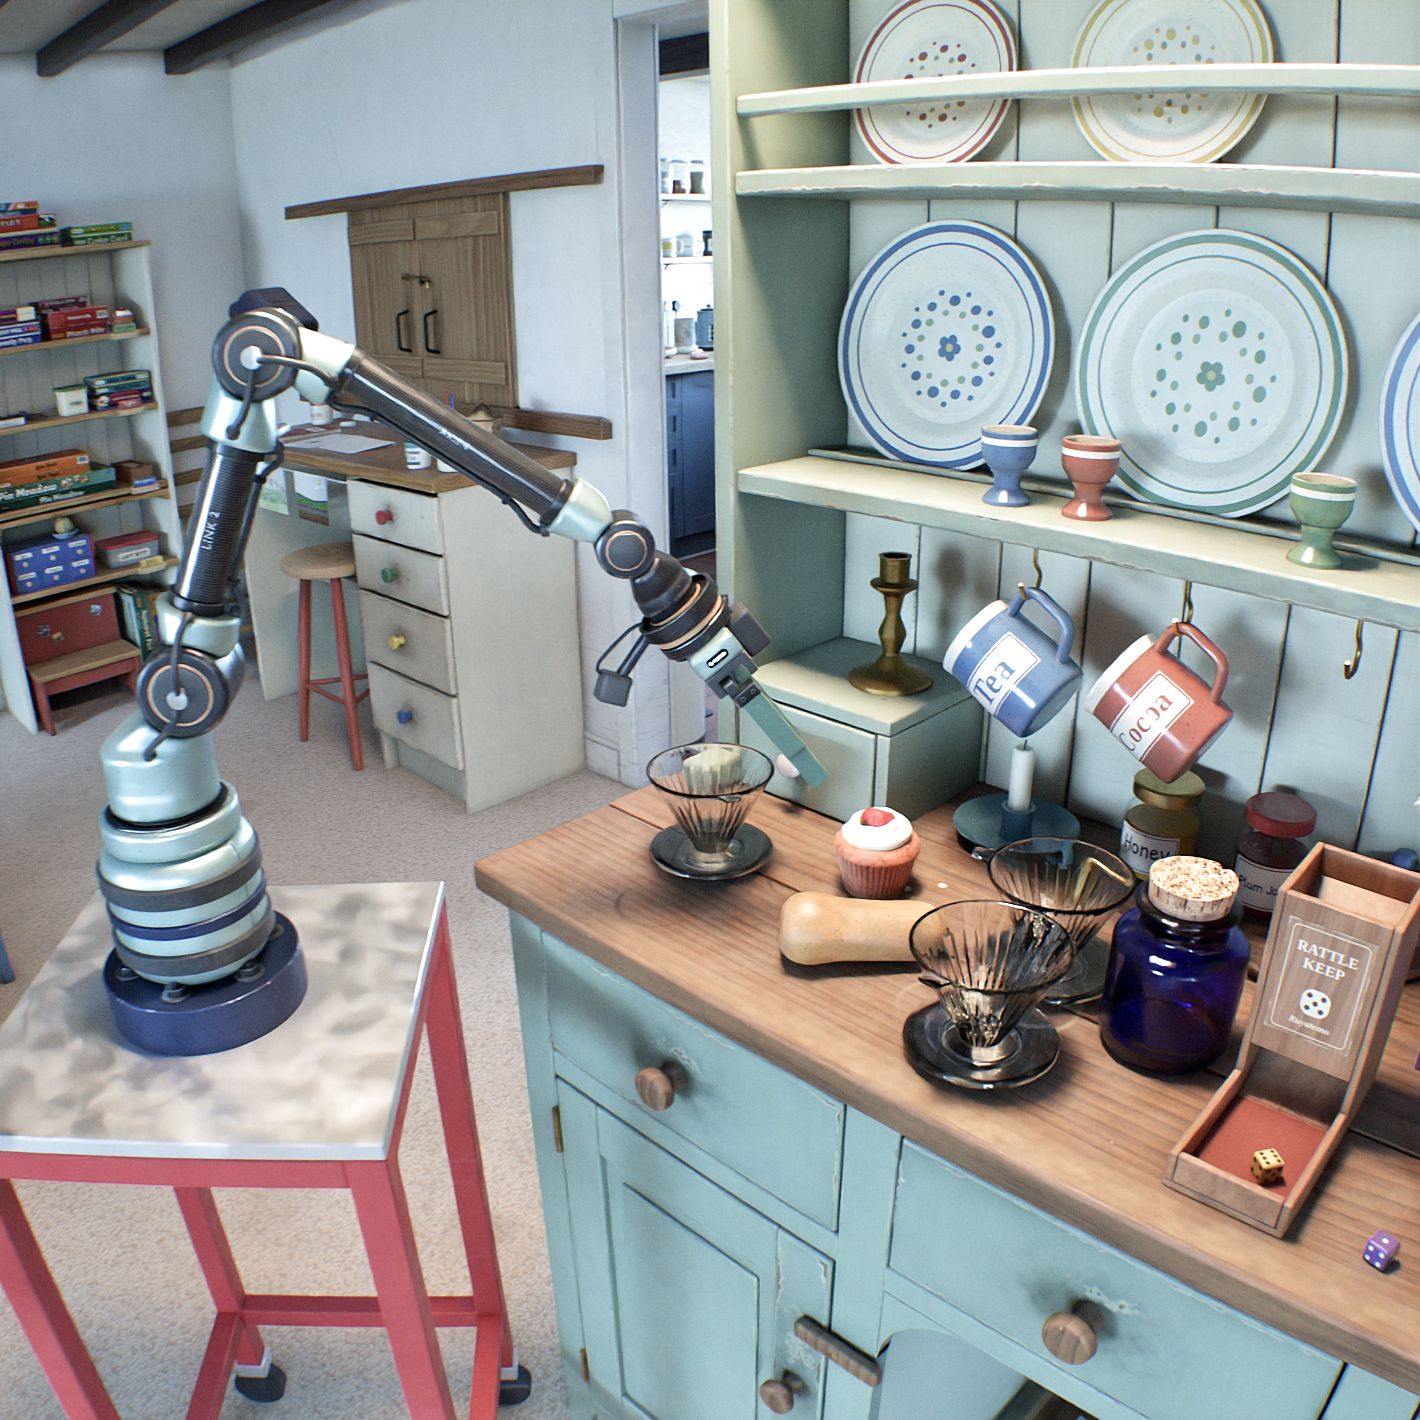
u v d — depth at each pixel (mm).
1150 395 972
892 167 917
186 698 846
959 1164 757
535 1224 1784
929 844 1121
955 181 882
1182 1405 695
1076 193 849
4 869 2824
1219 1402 672
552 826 3058
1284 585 791
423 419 834
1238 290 900
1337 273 844
